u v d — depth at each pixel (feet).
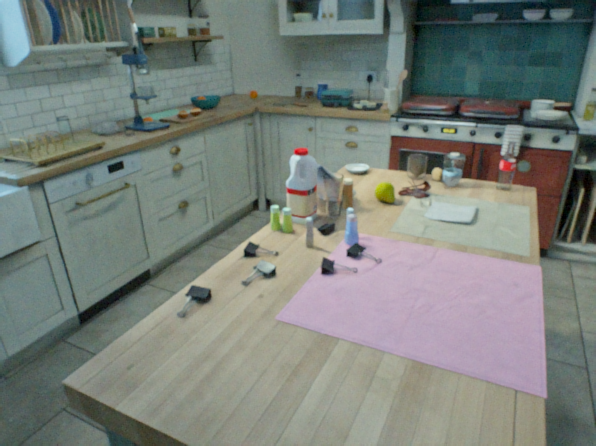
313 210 4.316
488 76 10.218
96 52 8.626
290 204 4.258
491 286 3.171
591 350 6.740
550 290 8.324
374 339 2.662
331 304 3.014
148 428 2.125
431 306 2.963
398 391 2.278
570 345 6.867
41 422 5.712
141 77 10.151
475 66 10.262
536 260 3.514
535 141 8.492
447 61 10.498
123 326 7.602
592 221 9.696
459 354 2.519
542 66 9.644
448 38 10.294
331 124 10.462
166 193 8.861
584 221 9.216
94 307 7.847
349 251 3.593
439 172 5.299
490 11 9.693
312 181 4.171
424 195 4.838
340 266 3.495
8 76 7.456
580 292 8.229
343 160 10.684
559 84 9.627
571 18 9.070
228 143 10.539
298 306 3.001
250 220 11.768
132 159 7.812
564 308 7.778
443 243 3.833
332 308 2.970
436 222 4.237
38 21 7.128
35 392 6.203
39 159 6.391
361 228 4.161
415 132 9.500
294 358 2.530
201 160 9.670
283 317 2.889
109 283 7.811
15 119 7.693
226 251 10.136
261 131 11.406
